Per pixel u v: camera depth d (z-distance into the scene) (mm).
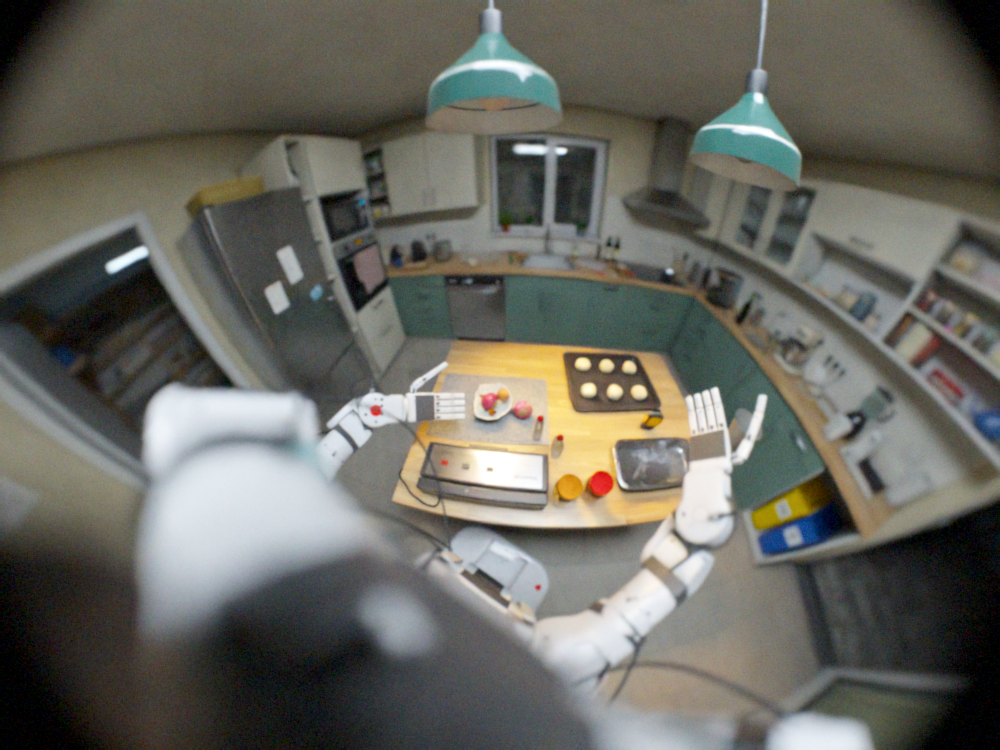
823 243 513
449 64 678
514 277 1967
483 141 1589
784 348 851
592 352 996
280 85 371
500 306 2176
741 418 452
